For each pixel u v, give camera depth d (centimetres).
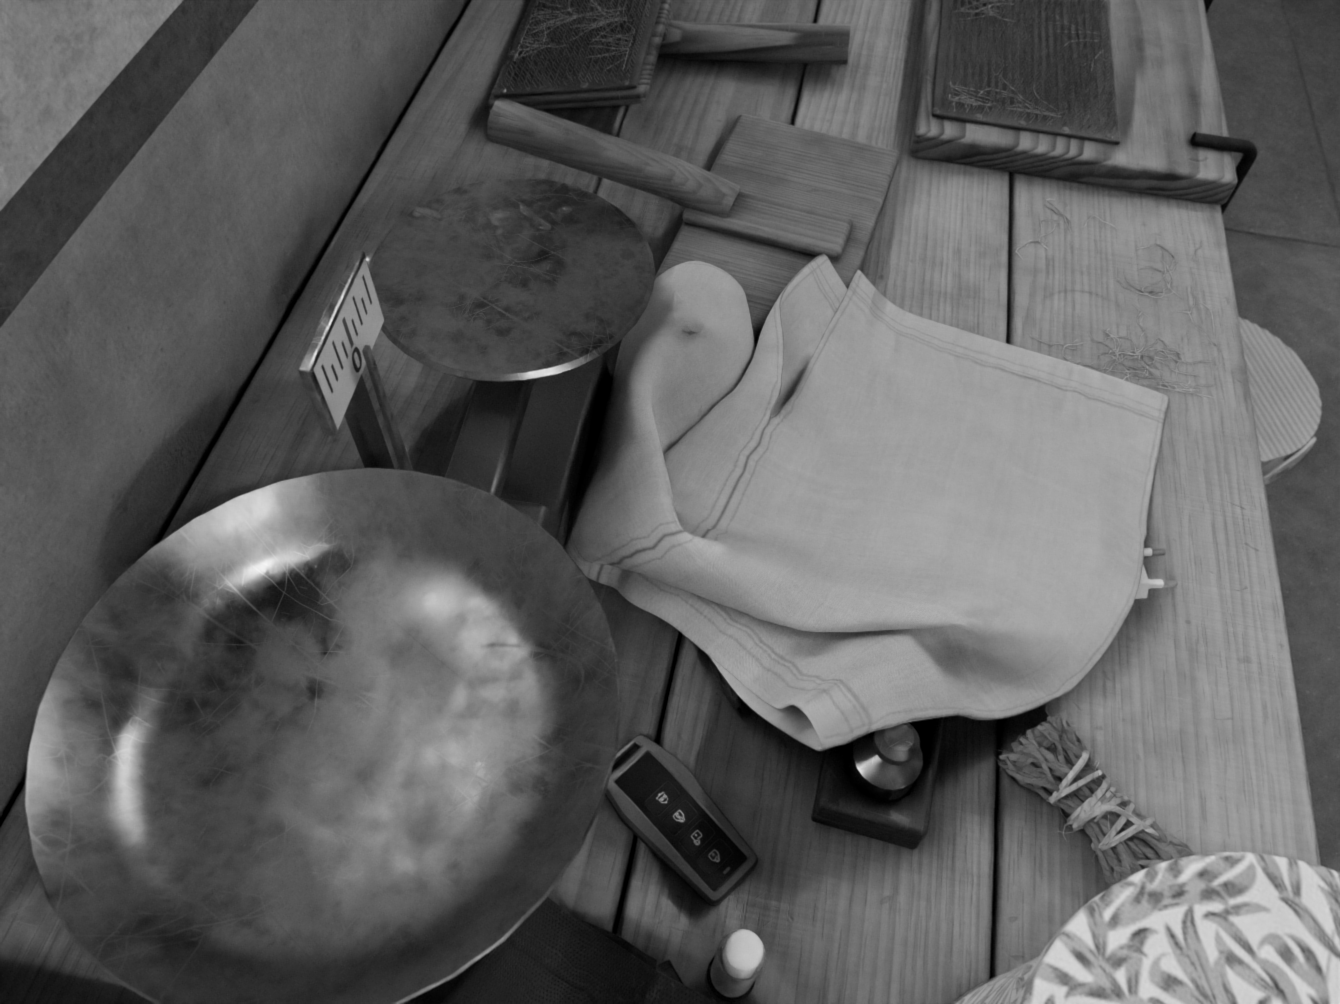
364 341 34.2
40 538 46.0
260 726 33.1
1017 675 46.1
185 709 32.6
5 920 41.6
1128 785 46.0
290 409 57.1
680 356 50.0
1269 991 26.5
